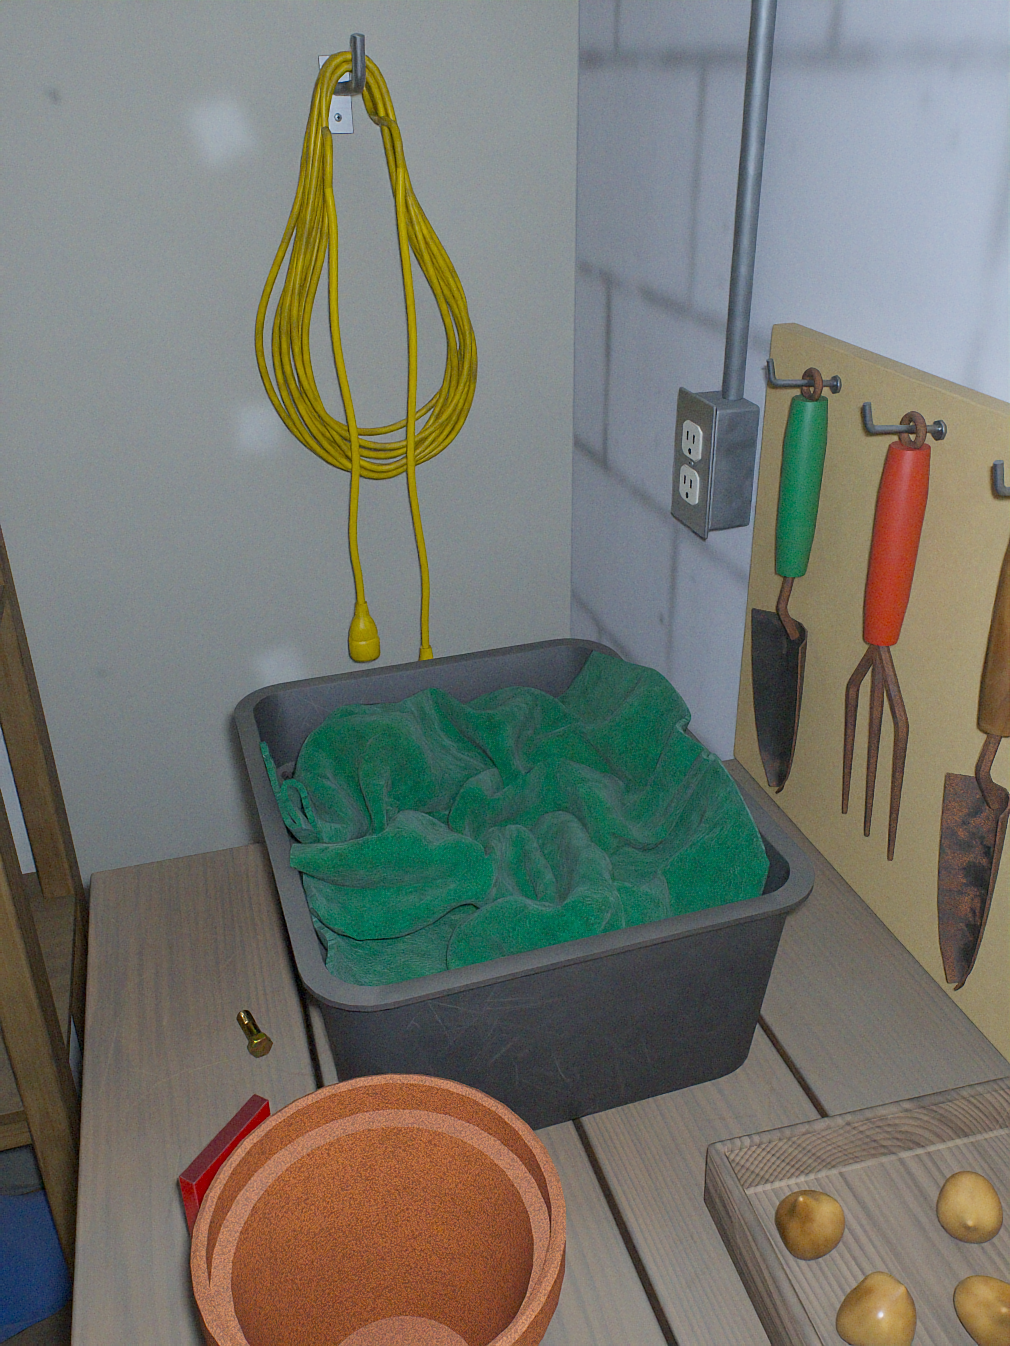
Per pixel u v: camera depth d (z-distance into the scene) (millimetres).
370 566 1422
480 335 1335
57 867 1407
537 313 1342
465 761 836
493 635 1514
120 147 1151
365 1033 609
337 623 1443
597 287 1278
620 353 1241
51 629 1343
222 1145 579
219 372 1271
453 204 1263
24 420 1236
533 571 1489
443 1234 573
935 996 794
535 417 1397
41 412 1237
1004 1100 673
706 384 1054
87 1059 754
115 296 1208
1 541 1260
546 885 706
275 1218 537
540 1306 458
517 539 1462
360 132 1206
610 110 1176
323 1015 745
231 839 1537
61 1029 1230
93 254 1186
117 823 1478
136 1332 593
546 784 812
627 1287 610
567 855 725
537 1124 691
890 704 770
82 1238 640
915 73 720
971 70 673
